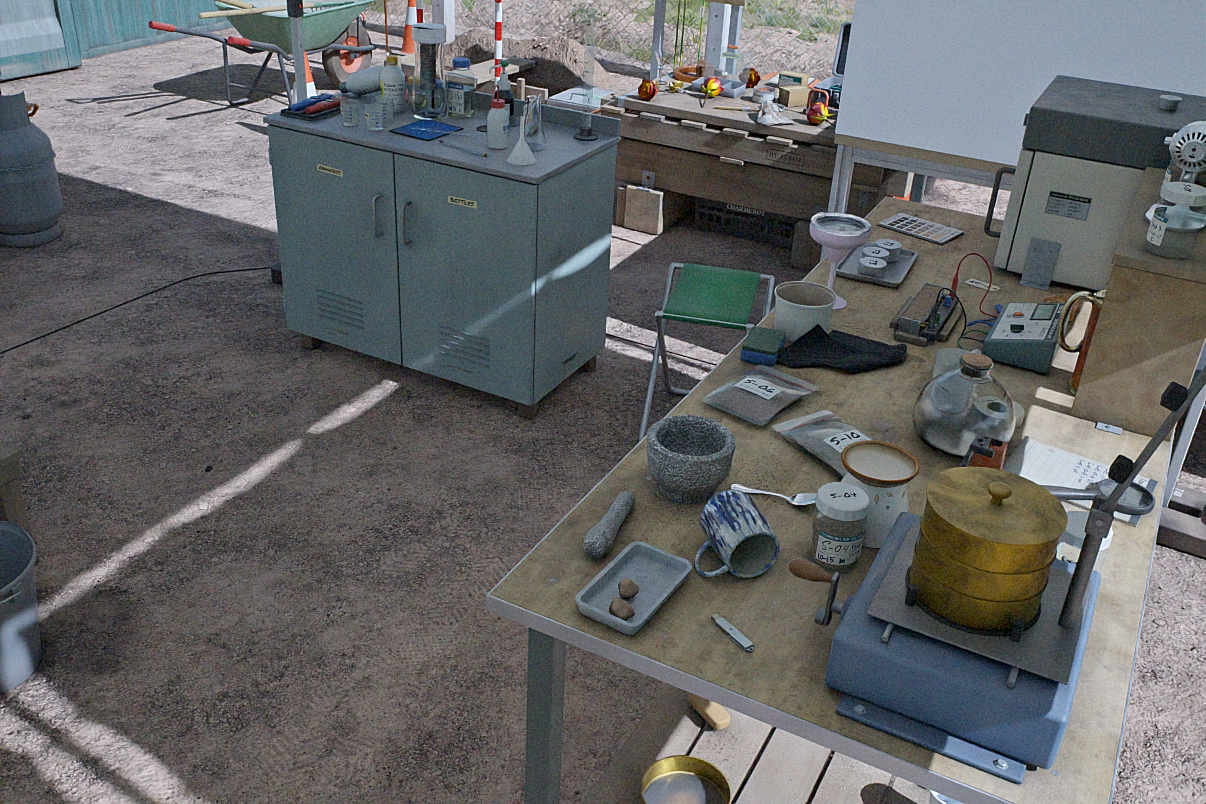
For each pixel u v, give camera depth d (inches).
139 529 112.61
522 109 137.38
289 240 139.44
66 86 253.45
